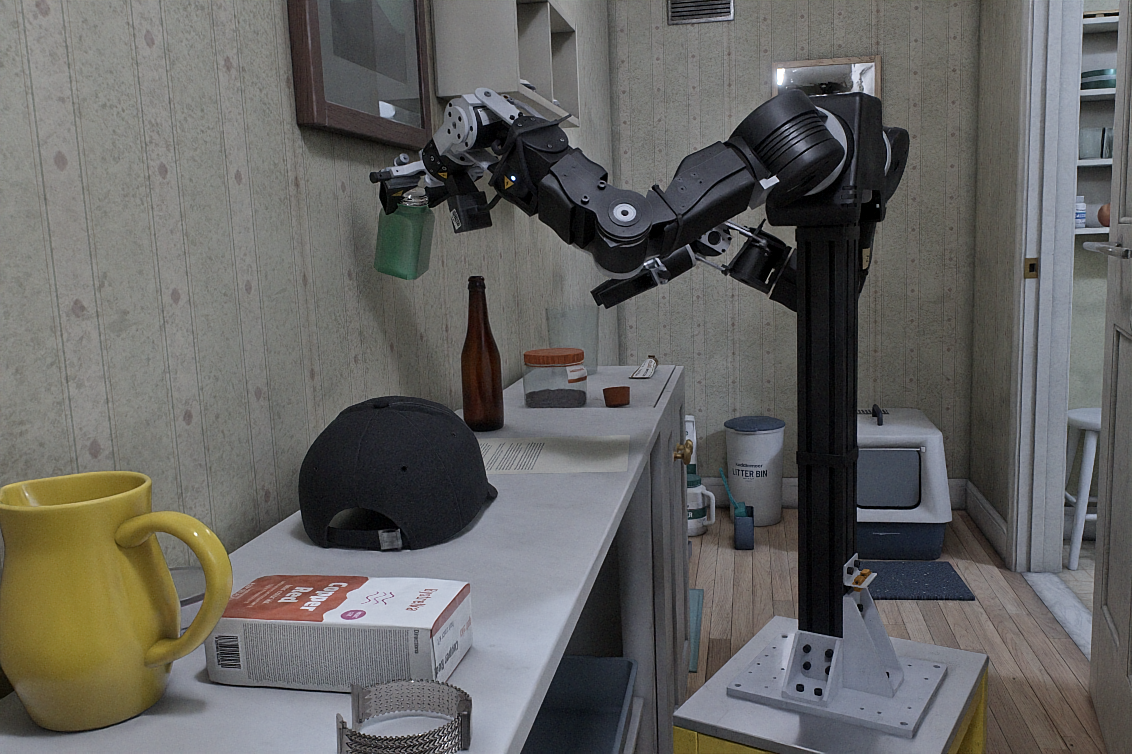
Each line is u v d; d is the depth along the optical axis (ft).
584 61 10.065
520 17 6.028
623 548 5.108
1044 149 9.129
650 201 3.314
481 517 3.301
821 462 4.090
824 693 4.107
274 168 3.456
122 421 2.604
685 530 7.197
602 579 5.467
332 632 2.035
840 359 3.986
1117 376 6.512
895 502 10.197
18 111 2.246
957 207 11.458
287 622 2.054
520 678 2.094
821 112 3.599
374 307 4.360
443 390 5.324
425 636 1.998
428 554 2.938
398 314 4.657
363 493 2.910
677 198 3.322
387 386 4.505
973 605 9.031
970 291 11.580
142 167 2.703
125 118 2.632
